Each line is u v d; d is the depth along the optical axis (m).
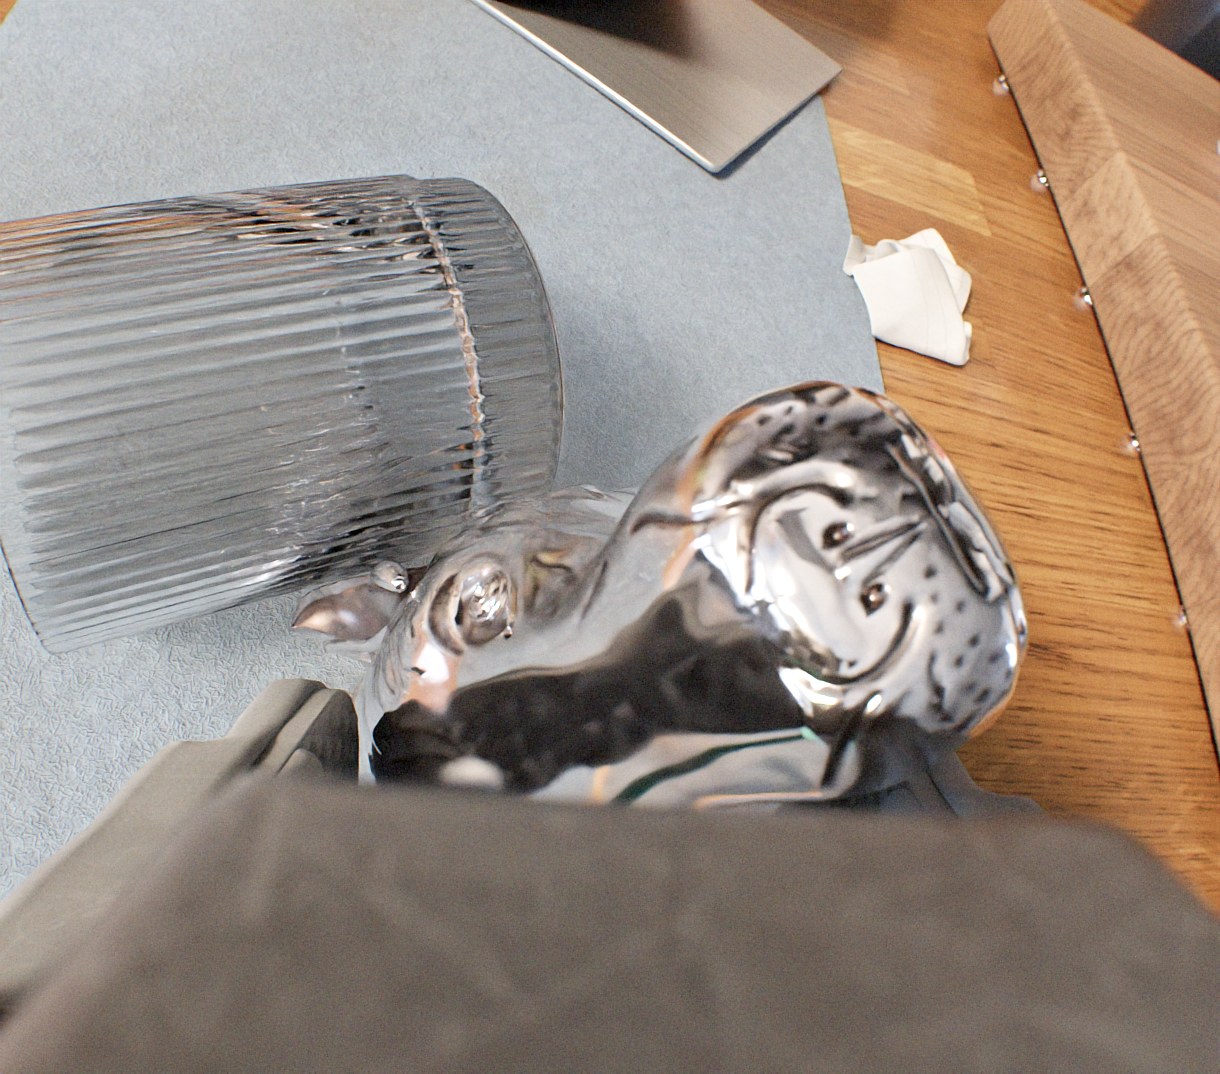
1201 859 0.249
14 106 0.211
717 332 0.262
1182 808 0.254
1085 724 0.254
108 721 0.161
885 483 0.072
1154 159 0.349
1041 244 0.364
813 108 0.337
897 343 0.290
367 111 0.253
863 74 0.373
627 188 0.276
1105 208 0.342
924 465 0.075
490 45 0.286
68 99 0.218
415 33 0.276
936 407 0.289
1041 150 0.384
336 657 0.183
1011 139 0.399
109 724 0.161
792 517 0.072
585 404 0.233
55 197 0.205
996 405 0.302
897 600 0.070
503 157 0.263
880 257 0.286
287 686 0.111
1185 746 0.266
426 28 0.279
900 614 0.069
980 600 0.071
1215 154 0.386
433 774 0.112
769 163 0.309
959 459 0.283
